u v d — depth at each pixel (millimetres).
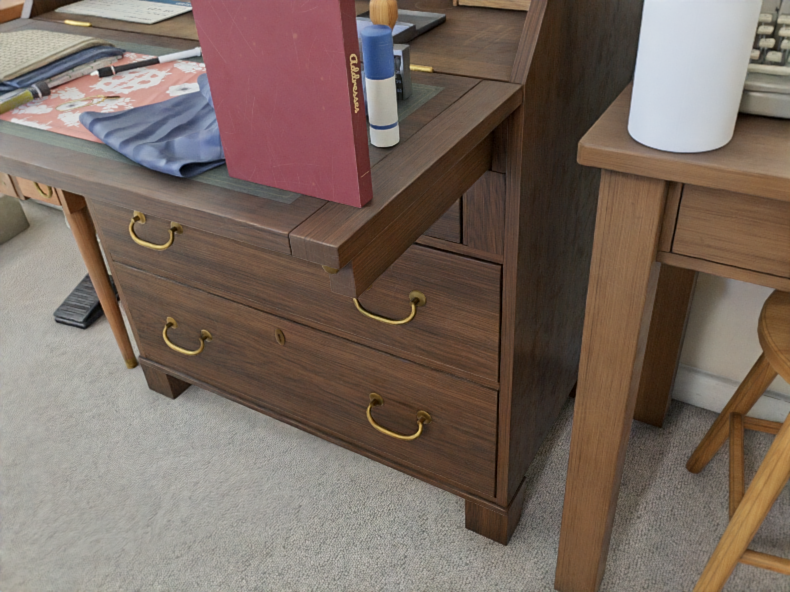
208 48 529
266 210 546
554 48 768
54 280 1881
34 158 653
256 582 1132
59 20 1047
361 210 536
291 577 1135
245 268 1120
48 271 1919
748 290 1208
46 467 1355
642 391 1312
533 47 720
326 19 462
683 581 1088
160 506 1264
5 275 1916
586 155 663
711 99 600
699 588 982
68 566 1177
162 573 1156
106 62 849
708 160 616
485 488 1106
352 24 469
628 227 702
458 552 1153
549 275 981
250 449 1360
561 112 845
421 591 1102
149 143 621
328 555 1163
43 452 1387
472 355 964
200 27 522
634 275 727
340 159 521
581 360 822
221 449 1364
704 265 704
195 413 1447
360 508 1234
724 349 1292
